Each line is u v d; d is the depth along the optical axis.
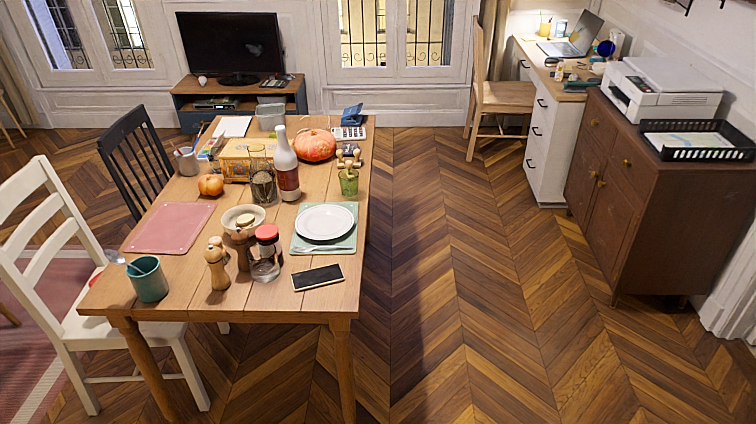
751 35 1.932
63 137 3.914
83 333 1.636
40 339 2.195
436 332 2.186
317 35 3.546
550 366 2.025
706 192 1.843
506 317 2.250
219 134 2.018
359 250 1.512
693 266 2.066
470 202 3.031
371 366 2.043
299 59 3.662
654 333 2.155
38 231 2.876
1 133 4.002
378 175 3.323
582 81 2.529
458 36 3.553
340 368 1.533
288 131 2.219
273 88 3.429
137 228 1.631
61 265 2.611
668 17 2.522
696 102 2.012
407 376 1.999
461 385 1.959
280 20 3.492
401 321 2.244
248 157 1.778
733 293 2.022
